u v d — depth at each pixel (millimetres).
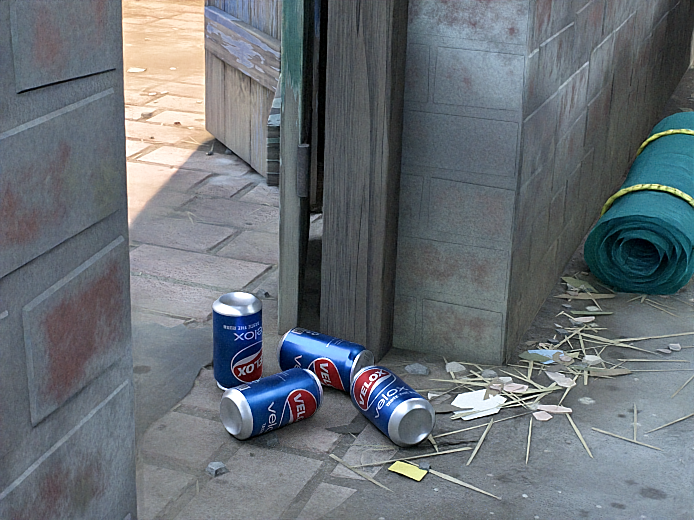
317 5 2247
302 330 1723
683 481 1512
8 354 625
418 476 1499
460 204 1730
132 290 2006
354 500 1452
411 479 1497
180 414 1633
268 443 1561
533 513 1436
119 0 676
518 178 1700
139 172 2582
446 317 1791
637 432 1621
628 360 1817
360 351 1678
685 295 2055
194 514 1412
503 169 1693
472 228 1735
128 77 3338
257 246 2206
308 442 1575
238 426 1557
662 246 2013
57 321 662
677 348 1858
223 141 2725
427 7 1659
